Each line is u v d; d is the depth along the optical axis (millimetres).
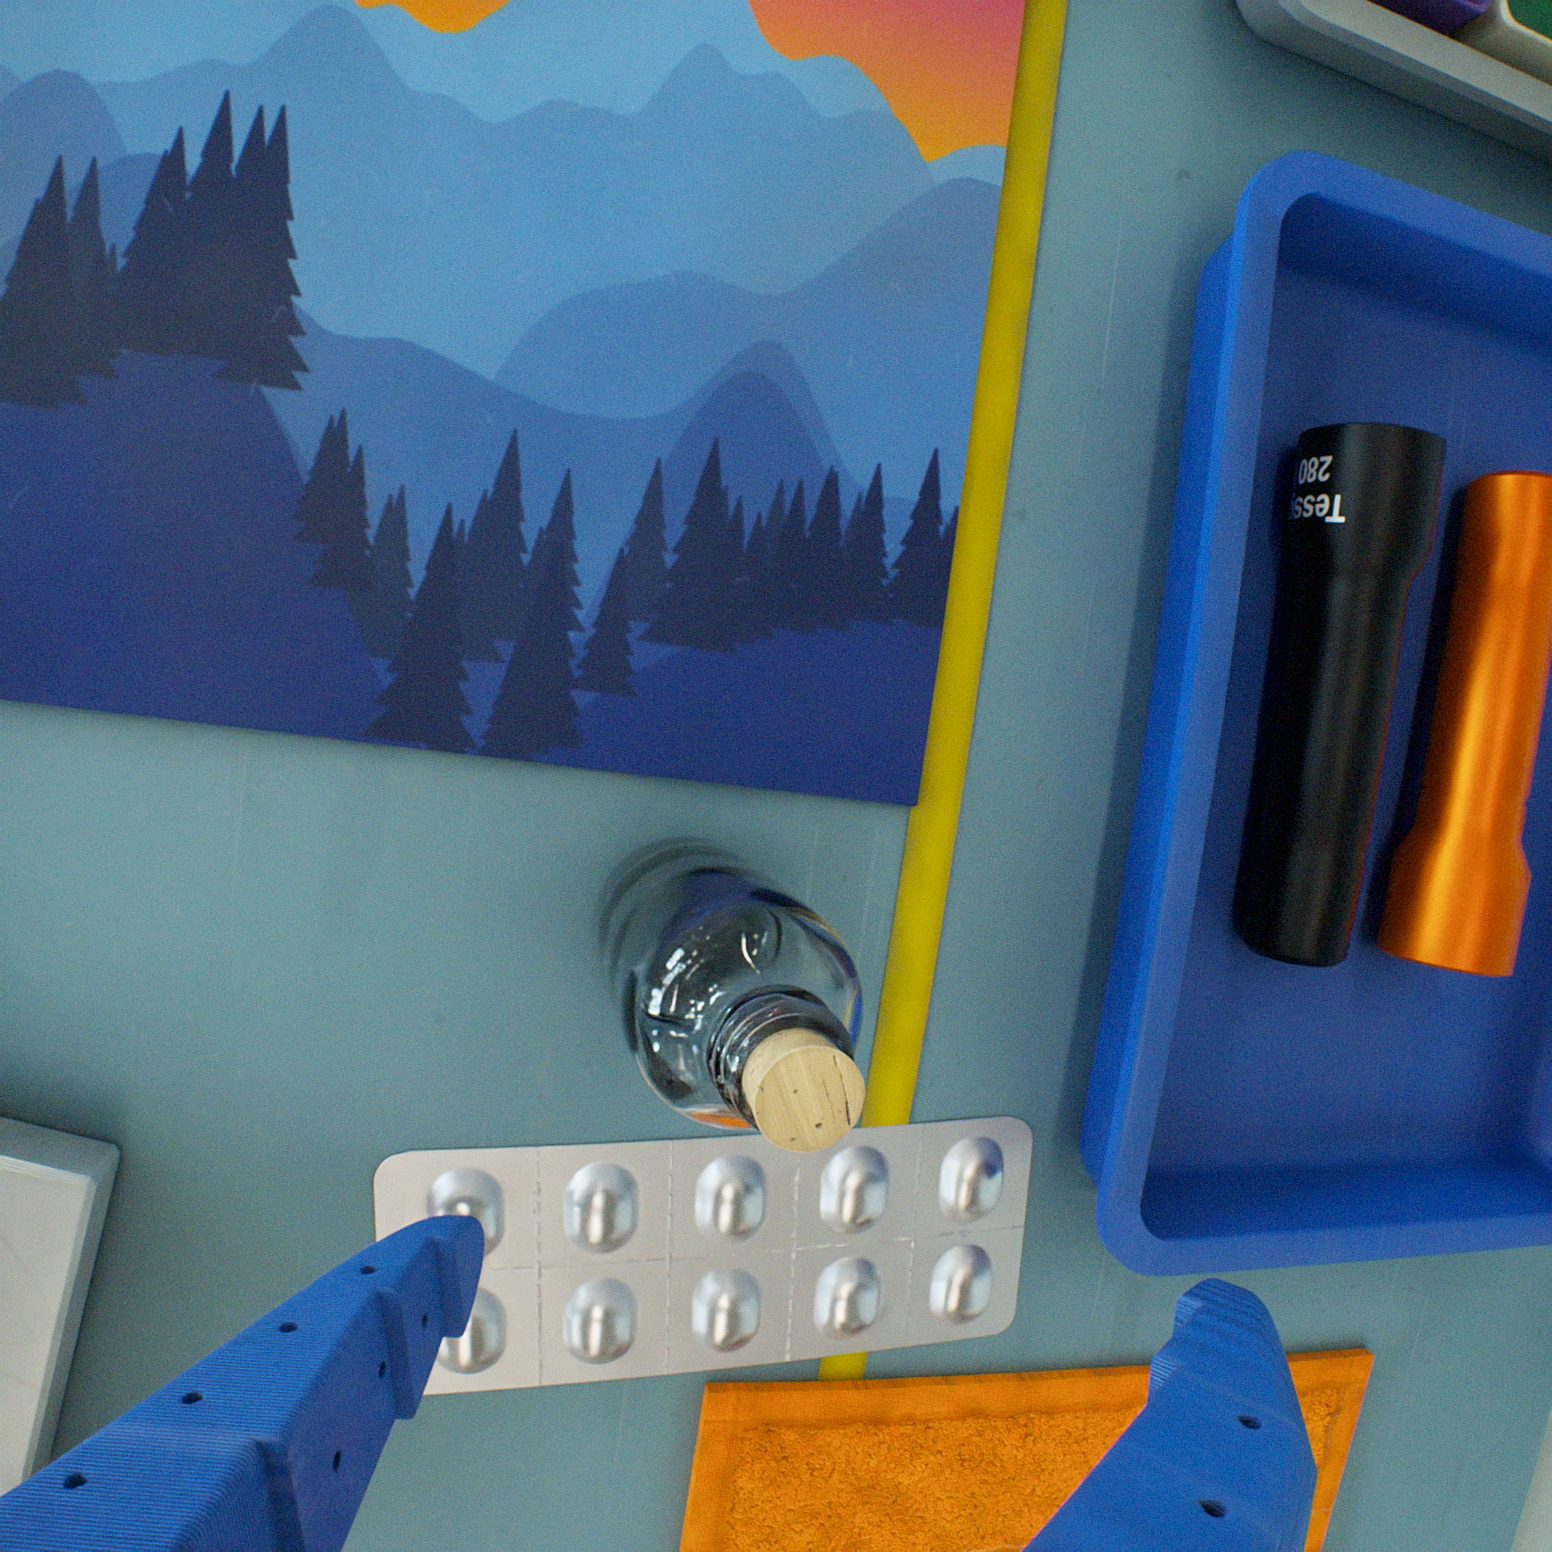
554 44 210
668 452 225
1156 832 245
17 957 208
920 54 228
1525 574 251
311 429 208
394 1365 93
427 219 209
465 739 222
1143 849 250
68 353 196
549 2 209
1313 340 257
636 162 217
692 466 227
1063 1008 265
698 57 217
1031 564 250
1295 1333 296
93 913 211
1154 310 250
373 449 212
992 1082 263
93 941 212
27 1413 200
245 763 215
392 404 212
